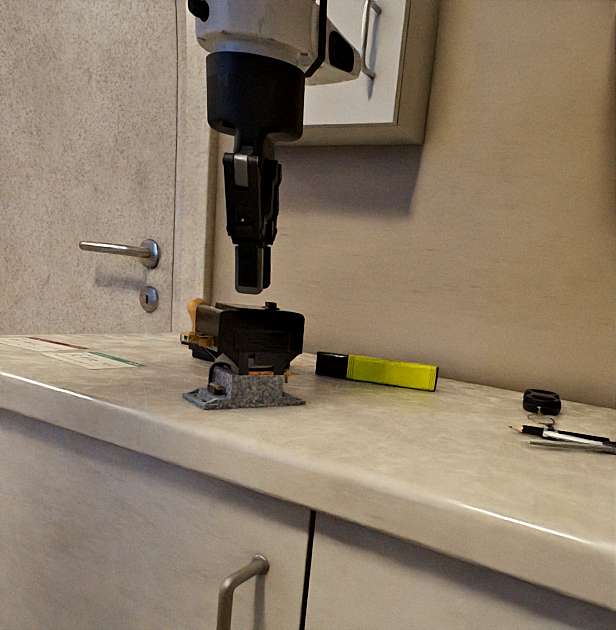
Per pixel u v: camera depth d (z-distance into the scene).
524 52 0.711
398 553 0.366
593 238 0.702
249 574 0.406
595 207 0.696
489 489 0.350
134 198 1.056
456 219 0.779
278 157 0.901
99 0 1.021
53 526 0.543
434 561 0.354
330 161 0.858
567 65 0.690
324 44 0.431
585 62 0.681
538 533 0.306
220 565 0.444
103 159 1.080
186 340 0.834
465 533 0.325
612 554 0.290
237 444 0.400
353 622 0.391
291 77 0.420
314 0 0.421
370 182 0.832
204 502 0.443
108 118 1.058
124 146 1.049
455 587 0.350
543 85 0.705
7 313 1.291
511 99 0.725
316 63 0.435
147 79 1.000
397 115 0.707
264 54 0.409
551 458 0.440
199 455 0.418
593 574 0.294
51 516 0.542
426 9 0.720
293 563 0.409
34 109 1.144
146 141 1.022
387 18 0.685
